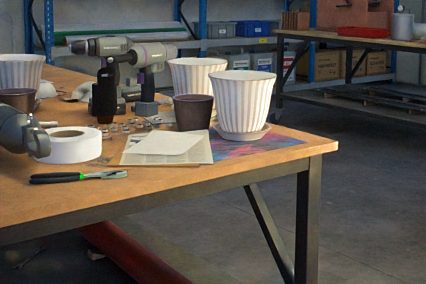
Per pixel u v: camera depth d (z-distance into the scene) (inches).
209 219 143.03
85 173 55.14
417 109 201.25
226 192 161.76
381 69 345.91
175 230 136.25
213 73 70.05
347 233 136.71
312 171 68.22
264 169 63.49
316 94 236.34
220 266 119.40
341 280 114.82
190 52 286.33
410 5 346.78
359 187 168.18
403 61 353.16
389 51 359.87
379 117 203.74
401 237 135.18
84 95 88.63
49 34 217.01
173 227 137.89
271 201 155.80
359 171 182.72
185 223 140.33
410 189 167.46
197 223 140.49
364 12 218.71
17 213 45.89
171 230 136.20
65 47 221.42
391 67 349.34
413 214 149.05
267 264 120.70
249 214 146.68
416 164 191.28
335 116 258.96
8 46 232.12
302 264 69.81
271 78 66.81
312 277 70.25
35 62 78.68
